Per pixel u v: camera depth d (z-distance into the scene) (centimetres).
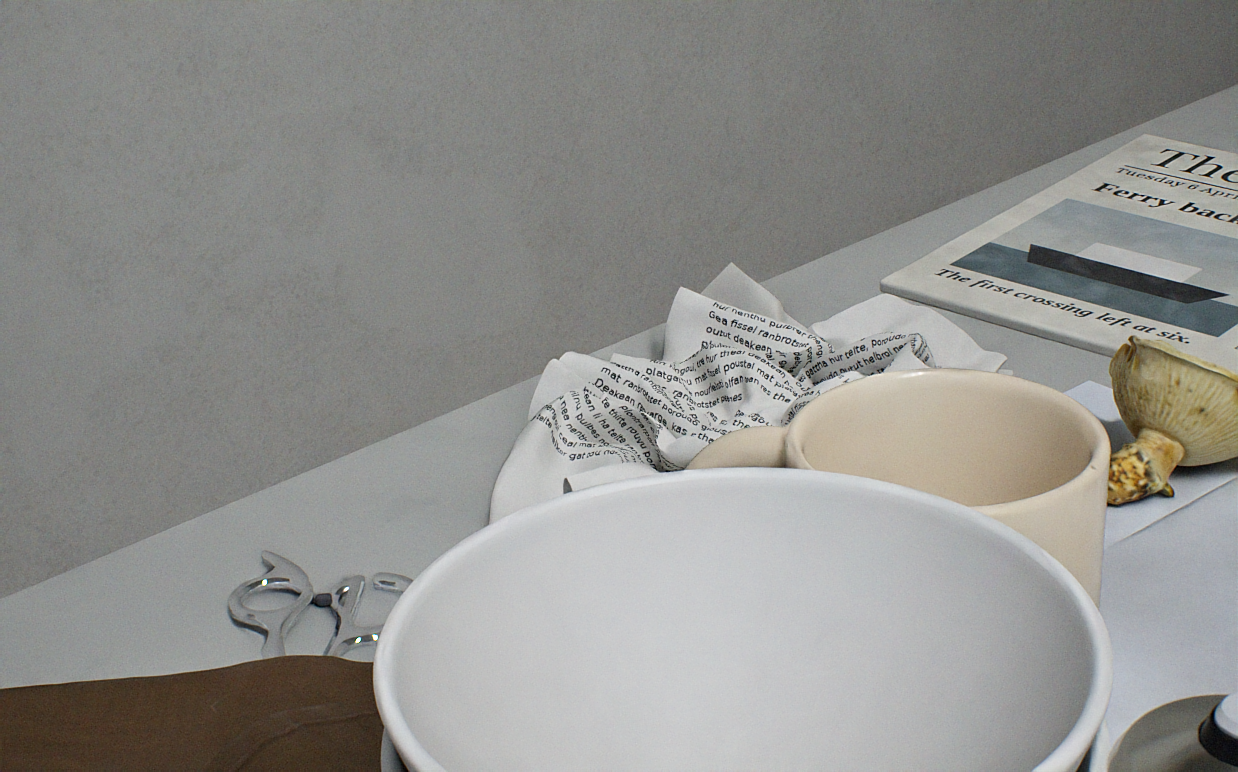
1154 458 78.3
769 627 55.9
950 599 54.1
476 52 128.4
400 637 50.7
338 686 69.7
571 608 55.2
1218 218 99.1
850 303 94.4
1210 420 77.9
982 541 53.6
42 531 118.8
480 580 53.8
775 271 149.5
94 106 113.9
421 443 85.2
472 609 53.4
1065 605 50.9
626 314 141.8
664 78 138.3
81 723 69.2
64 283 115.6
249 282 122.8
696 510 56.2
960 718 52.8
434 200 129.4
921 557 54.7
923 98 154.2
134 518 122.3
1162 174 103.8
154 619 75.3
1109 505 79.0
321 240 125.1
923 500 54.7
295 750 65.3
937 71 154.3
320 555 78.4
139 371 119.9
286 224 123.3
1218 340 88.8
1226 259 95.4
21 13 110.0
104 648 73.9
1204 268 94.7
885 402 67.6
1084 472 61.9
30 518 118.2
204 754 67.5
